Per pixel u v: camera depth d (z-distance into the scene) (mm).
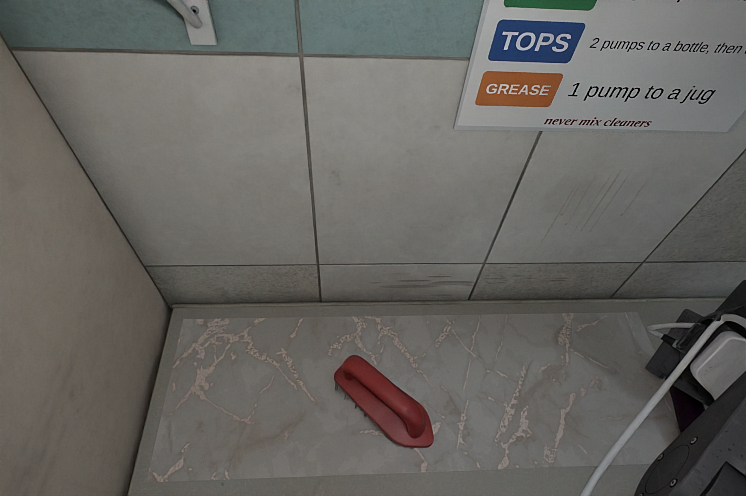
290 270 683
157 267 662
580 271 719
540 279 733
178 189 537
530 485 611
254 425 638
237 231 603
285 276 695
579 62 425
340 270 688
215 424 636
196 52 405
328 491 595
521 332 745
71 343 486
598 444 646
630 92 454
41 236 438
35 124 431
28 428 419
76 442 494
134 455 631
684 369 469
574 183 557
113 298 576
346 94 444
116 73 415
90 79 419
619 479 621
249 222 590
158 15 376
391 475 610
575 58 421
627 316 773
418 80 435
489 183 552
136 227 588
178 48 400
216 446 619
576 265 704
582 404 679
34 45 392
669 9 388
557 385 694
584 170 540
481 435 645
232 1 370
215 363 689
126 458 608
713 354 424
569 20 392
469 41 405
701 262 714
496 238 640
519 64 424
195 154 495
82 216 508
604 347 736
